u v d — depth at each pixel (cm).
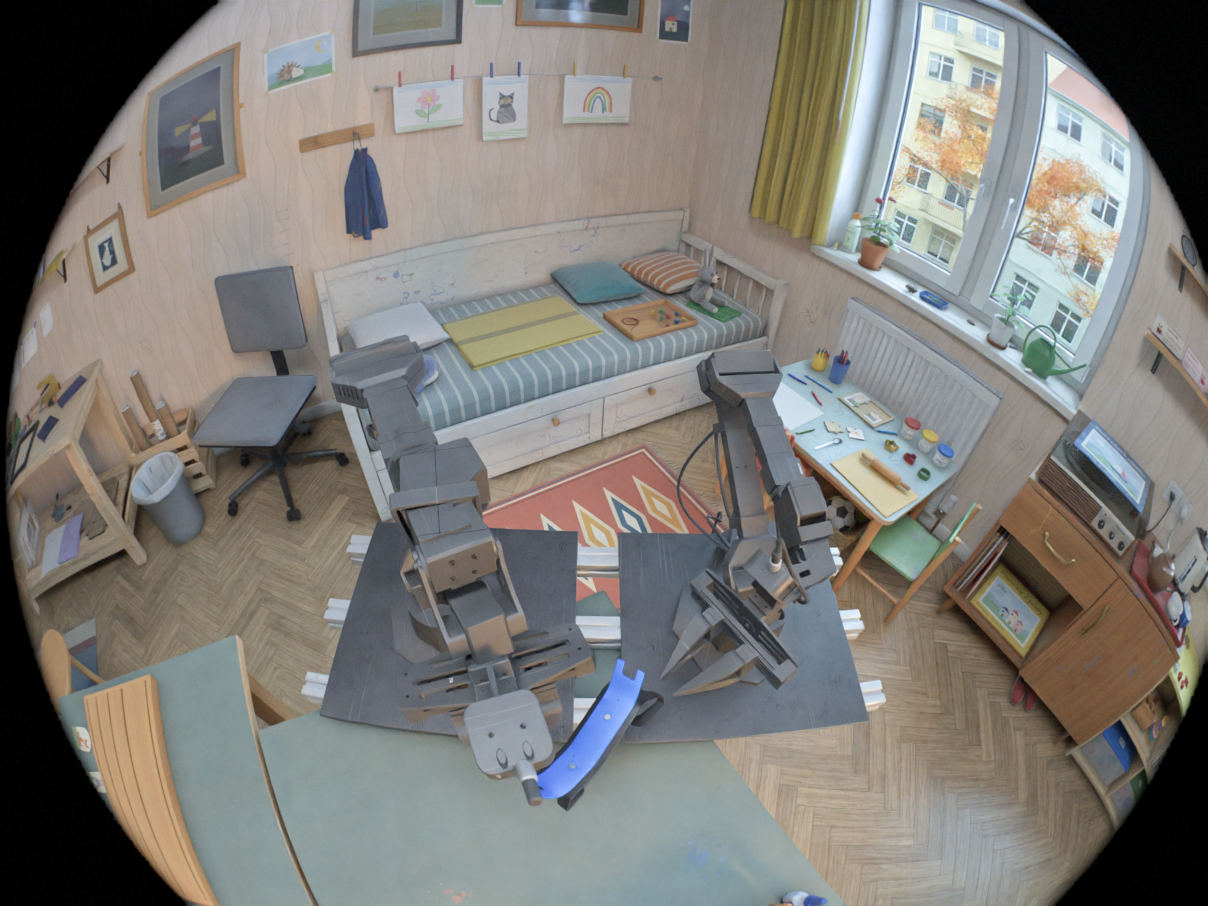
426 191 194.3
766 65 186.3
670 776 65.0
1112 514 98.5
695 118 235.5
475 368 191.9
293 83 129.5
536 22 161.8
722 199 249.3
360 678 66.7
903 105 158.0
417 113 165.2
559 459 221.7
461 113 175.1
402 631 72.6
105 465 164.2
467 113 179.7
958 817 113.9
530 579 83.0
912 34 132.4
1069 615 123.4
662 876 54.1
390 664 69.2
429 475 34.8
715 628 53.0
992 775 122.9
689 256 290.0
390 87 154.4
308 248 180.0
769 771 131.2
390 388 45.4
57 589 127.5
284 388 178.1
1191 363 74.1
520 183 215.4
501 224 224.6
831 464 161.8
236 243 158.3
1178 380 87.2
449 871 51.8
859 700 69.6
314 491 196.4
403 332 190.5
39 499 132.6
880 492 153.4
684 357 227.6
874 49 144.1
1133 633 91.9
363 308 208.4
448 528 31.0
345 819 54.3
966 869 98.9
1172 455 96.0
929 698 147.2
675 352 224.2
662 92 216.2
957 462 175.9
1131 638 92.6
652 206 261.8
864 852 110.2
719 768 66.1
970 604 156.7
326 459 210.8
